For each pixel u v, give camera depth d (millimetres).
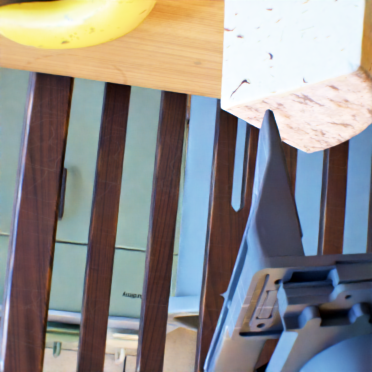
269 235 320
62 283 2095
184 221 1153
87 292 707
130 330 2230
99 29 549
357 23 442
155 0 524
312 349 327
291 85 463
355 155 1045
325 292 315
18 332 676
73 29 557
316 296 314
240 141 1137
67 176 2171
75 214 2149
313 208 1052
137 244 2170
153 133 2266
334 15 453
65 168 2141
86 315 704
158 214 733
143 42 635
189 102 2640
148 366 713
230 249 747
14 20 568
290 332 325
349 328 319
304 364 335
